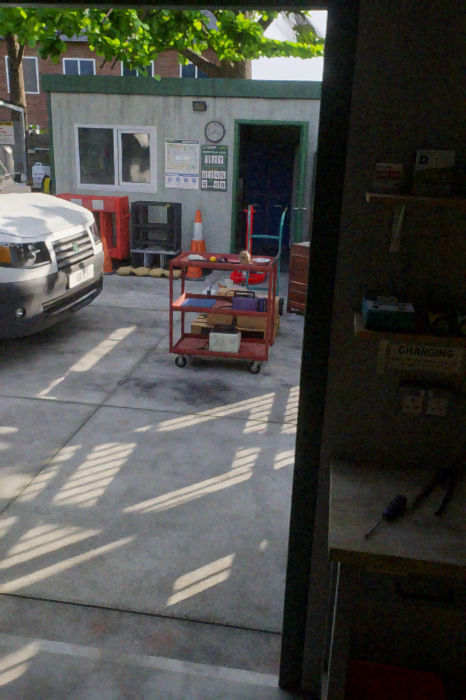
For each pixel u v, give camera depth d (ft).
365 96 5.109
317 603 6.693
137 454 12.214
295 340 19.675
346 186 5.344
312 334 5.788
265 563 9.194
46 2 5.277
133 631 7.852
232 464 11.966
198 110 27.678
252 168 35.690
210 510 10.453
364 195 5.344
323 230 5.484
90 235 19.001
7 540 9.514
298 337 19.993
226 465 11.921
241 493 10.991
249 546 9.564
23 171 38.044
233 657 7.515
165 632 7.853
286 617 6.808
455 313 5.393
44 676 7.162
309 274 5.622
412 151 5.179
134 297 24.261
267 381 16.199
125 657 7.451
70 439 12.731
